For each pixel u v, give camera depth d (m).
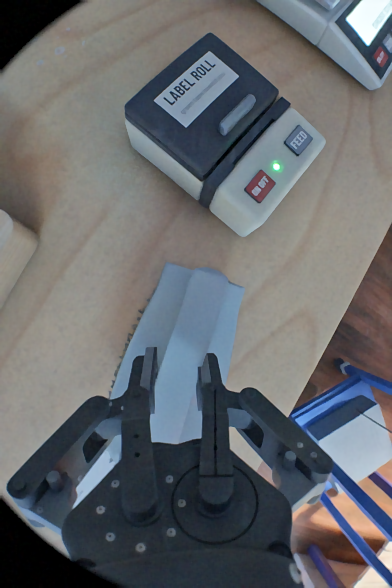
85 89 0.238
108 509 0.089
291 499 0.108
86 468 0.118
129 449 0.106
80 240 0.238
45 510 0.087
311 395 1.282
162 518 0.089
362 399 1.065
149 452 0.107
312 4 0.256
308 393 1.278
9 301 0.221
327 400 1.060
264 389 0.282
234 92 0.207
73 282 0.236
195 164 0.200
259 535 0.088
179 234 0.261
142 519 0.085
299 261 0.294
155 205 0.256
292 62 0.295
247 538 0.087
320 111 0.303
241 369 0.276
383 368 1.392
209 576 0.057
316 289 0.299
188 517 0.091
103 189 0.244
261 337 0.282
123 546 0.078
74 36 0.233
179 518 0.090
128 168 0.250
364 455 0.987
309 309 0.296
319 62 0.305
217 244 0.271
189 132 0.198
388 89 0.331
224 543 0.085
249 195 0.214
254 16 0.284
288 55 0.294
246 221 0.224
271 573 0.064
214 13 0.272
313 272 0.298
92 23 0.238
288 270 0.290
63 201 0.234
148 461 0.103
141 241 0.252
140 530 0.084
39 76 0.226
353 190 0.313
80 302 0.238
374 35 0.284
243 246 0.278
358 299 1.355
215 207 0.243
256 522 0.093
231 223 0.252
